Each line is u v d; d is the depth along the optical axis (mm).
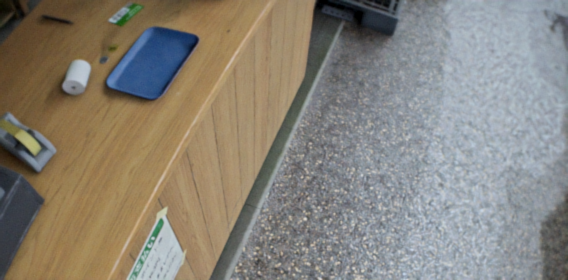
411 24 2078
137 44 868
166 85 832
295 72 1639
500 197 1694
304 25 1455
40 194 748
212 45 877
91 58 872
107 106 819
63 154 779
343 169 1732
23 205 677
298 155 1755
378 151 1766
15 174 642
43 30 922
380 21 1972
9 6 2045
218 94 902
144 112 811
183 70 850
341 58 1959
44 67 869
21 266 697
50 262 701
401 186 1706
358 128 1807
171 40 882
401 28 2060
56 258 703
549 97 1937
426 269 1579
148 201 742
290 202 1678
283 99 1615
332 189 1699
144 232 802
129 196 745
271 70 1260
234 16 913
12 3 2026
